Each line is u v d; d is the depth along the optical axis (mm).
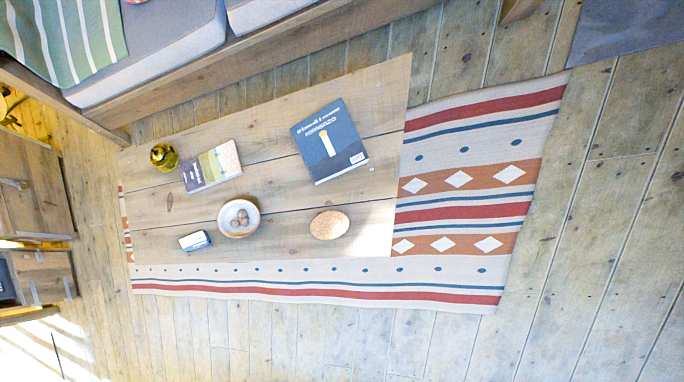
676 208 611
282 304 1142
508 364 836
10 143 1269
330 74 842
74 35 775
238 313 1262
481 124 713
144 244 857
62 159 1536
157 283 1445
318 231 587
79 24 756
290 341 1174
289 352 1191
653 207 626
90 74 809
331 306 1046
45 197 1441
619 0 569
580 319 734
